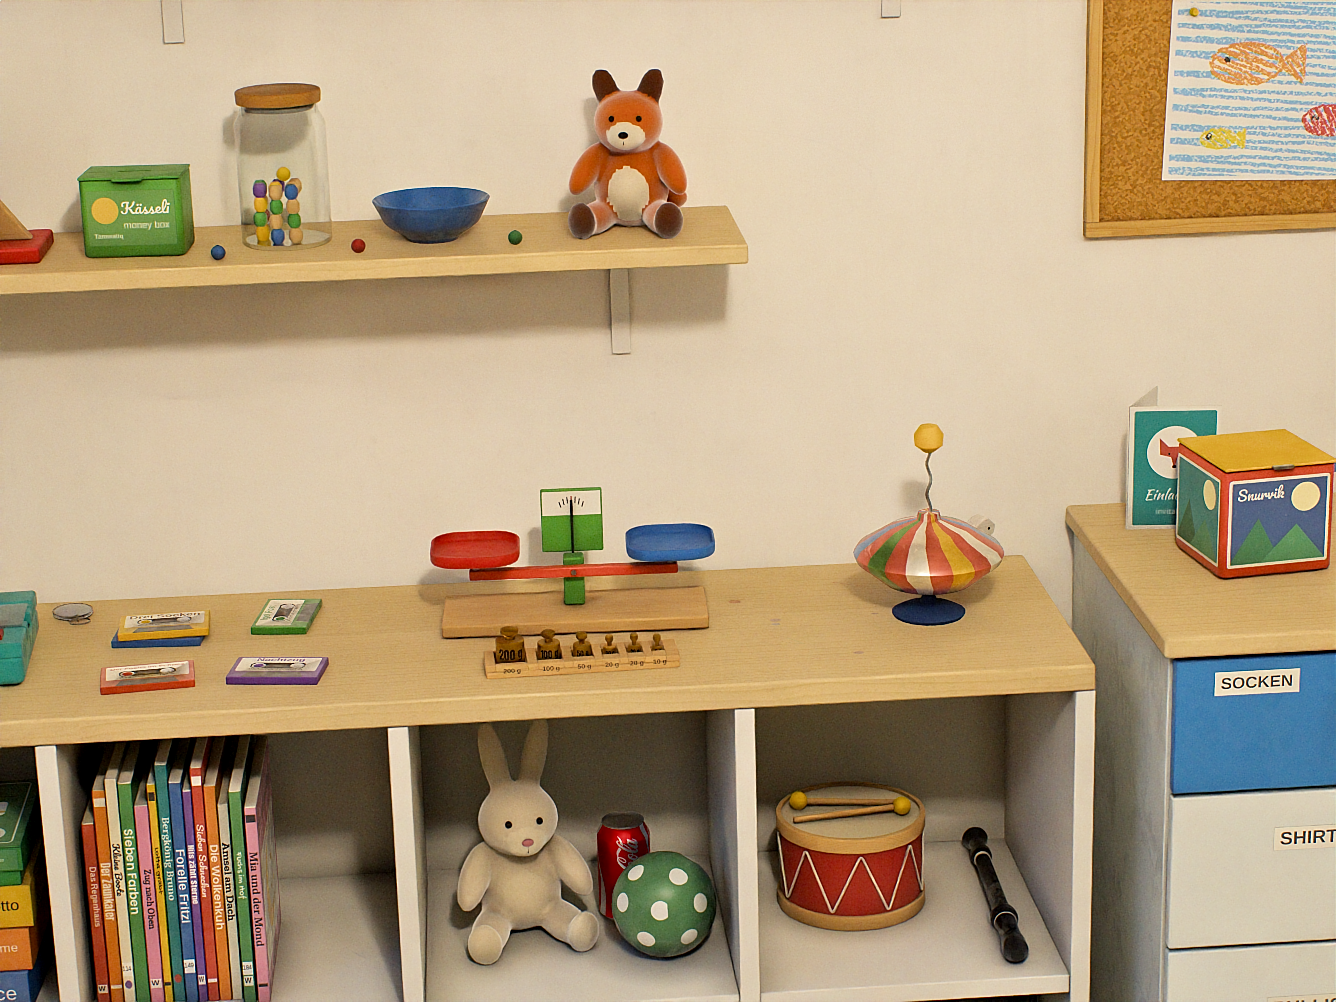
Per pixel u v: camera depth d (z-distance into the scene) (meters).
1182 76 3.158
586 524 3.114
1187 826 2.906
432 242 2.998
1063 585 3.341
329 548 3.256
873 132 3.163
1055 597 3.345
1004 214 3.203
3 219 2.980
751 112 3.145
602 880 3.196
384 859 3.354
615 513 3.271
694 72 3.127
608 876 3.187
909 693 2.933
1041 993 3.053
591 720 3.323
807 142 3.160
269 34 3.078
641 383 3.227
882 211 3.190
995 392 3.264
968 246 3.210
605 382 3.224
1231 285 3.248
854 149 3.167
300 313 3.172
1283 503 2.994
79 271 2.908
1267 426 3.303
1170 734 2.894
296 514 3.241
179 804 2.972
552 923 3.149
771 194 3.174
